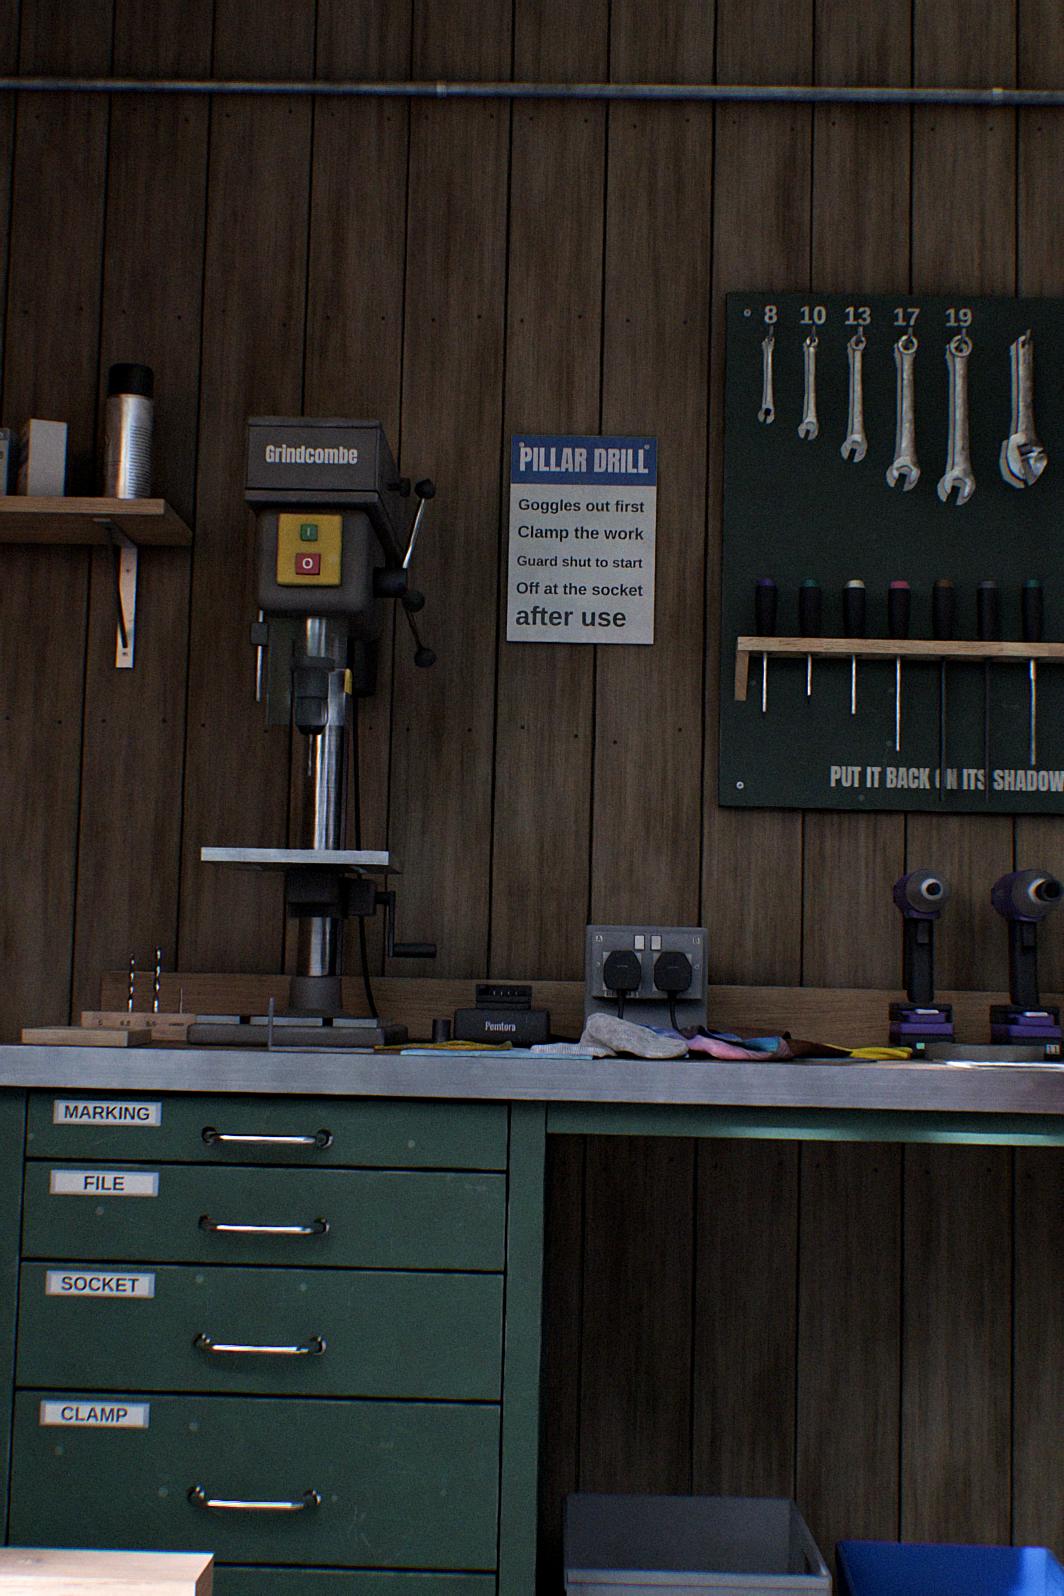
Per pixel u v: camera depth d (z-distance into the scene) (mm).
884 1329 3151
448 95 3327
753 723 3216
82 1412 2503
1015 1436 3133
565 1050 2593
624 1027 2642
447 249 3318
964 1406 3138
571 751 3241
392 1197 2520
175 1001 3195
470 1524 2483
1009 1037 2999
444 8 3354
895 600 3182
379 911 3225
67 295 3325
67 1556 1274
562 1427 3149
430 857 3231
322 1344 2501
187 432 3301
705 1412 3145
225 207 3333
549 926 3218
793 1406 3143
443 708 3251
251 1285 2514
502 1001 3027
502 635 3260
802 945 3208
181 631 3272
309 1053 2505
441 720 3250
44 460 3119
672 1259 3167
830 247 3304
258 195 3333
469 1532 2483
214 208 3333
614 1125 2527
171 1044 2747
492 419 3291
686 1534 2997
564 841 3229
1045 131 3314
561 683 3251
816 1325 3154
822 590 3233
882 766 3206
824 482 3248
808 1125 2522
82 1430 2503
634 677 3249
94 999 3223
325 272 3318
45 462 3119
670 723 3241
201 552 3283
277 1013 3022
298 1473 2493
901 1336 3158
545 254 3314
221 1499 2454
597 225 3316
